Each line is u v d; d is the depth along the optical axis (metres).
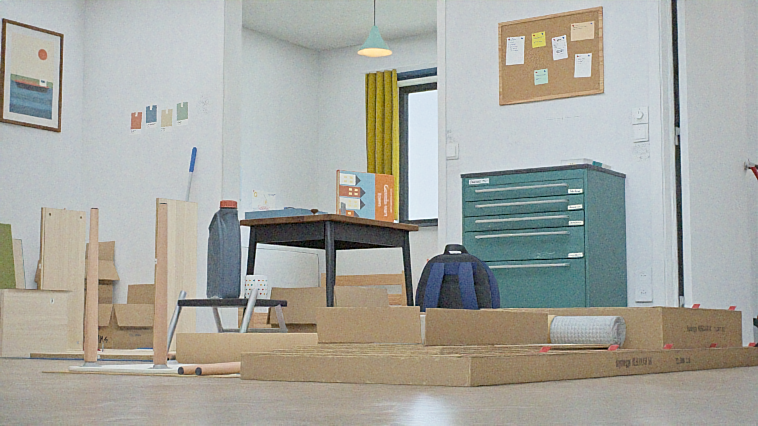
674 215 5.862
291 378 2.727
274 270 9.662
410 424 1.456
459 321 2.870
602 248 5.629
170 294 5.657
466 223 5.876
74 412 1.664
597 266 5.570
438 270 4.618
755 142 7.390
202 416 1.589
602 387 2.449
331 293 4.372
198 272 7.493
